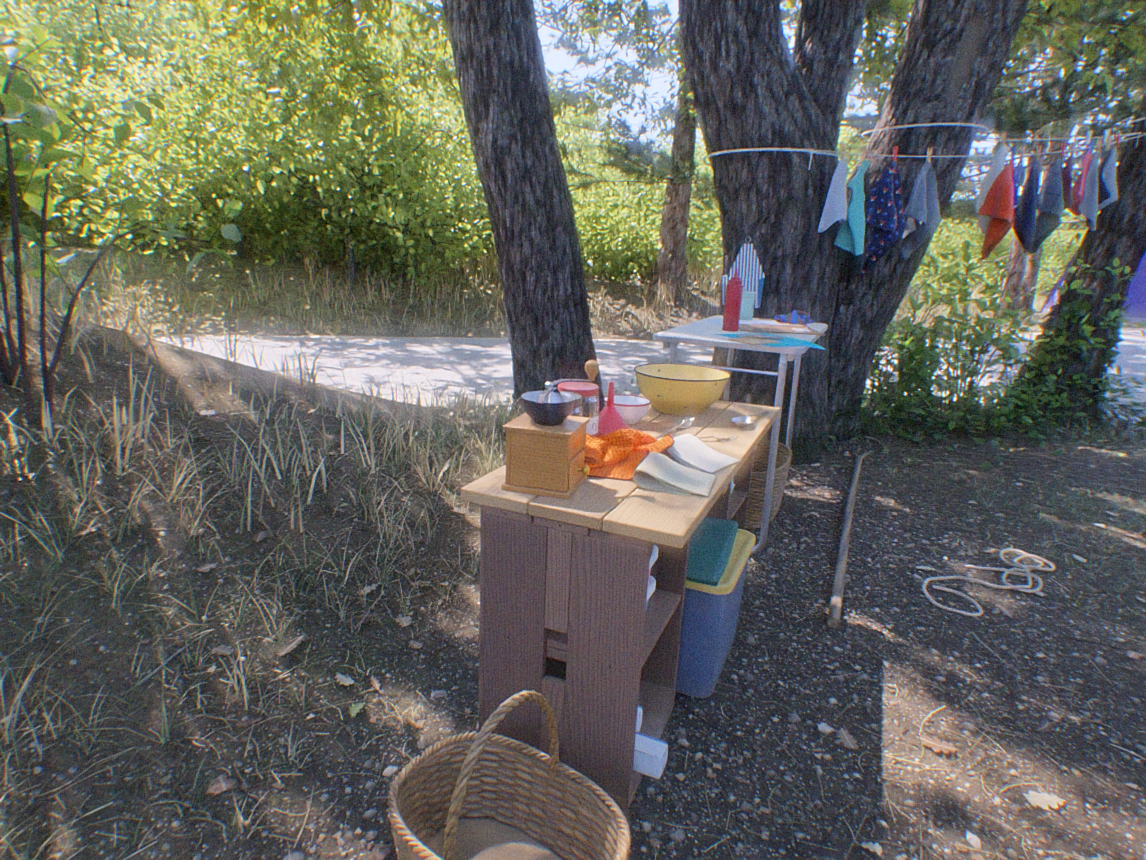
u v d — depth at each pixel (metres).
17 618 1.173
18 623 1.169
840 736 1.355
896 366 3.921
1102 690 1.556
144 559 1.385
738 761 1.281
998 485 2.988
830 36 3.008
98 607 1.266
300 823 1.104
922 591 1.977
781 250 2.998
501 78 3.112
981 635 1.767
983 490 2.905
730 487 1.673
